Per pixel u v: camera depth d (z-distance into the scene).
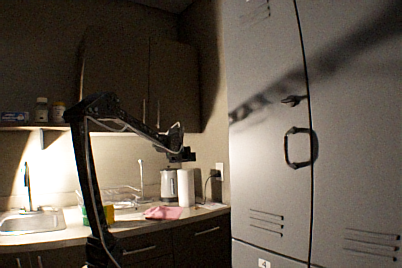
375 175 0.401
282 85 0.592
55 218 1.090
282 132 0.595
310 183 0.527
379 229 0.384
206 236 1.274
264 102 0.643
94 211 0.507
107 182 1.502
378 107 0.397
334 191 0.476
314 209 0.514
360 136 0.430
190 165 1.769
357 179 0.433
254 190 0.672
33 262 0.725
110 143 1.533
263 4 0.626
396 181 0.365
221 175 1.472
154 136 0.810
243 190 0.709
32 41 1.207
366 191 0.415
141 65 1.365
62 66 1.341
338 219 0.463
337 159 0.473
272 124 0.621
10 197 1.088
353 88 0.439
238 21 0.717
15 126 0.978
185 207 1.363
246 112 0.699
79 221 1.035
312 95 0.522
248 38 0.685
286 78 0.581
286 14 0.567
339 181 0.467
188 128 1.553
